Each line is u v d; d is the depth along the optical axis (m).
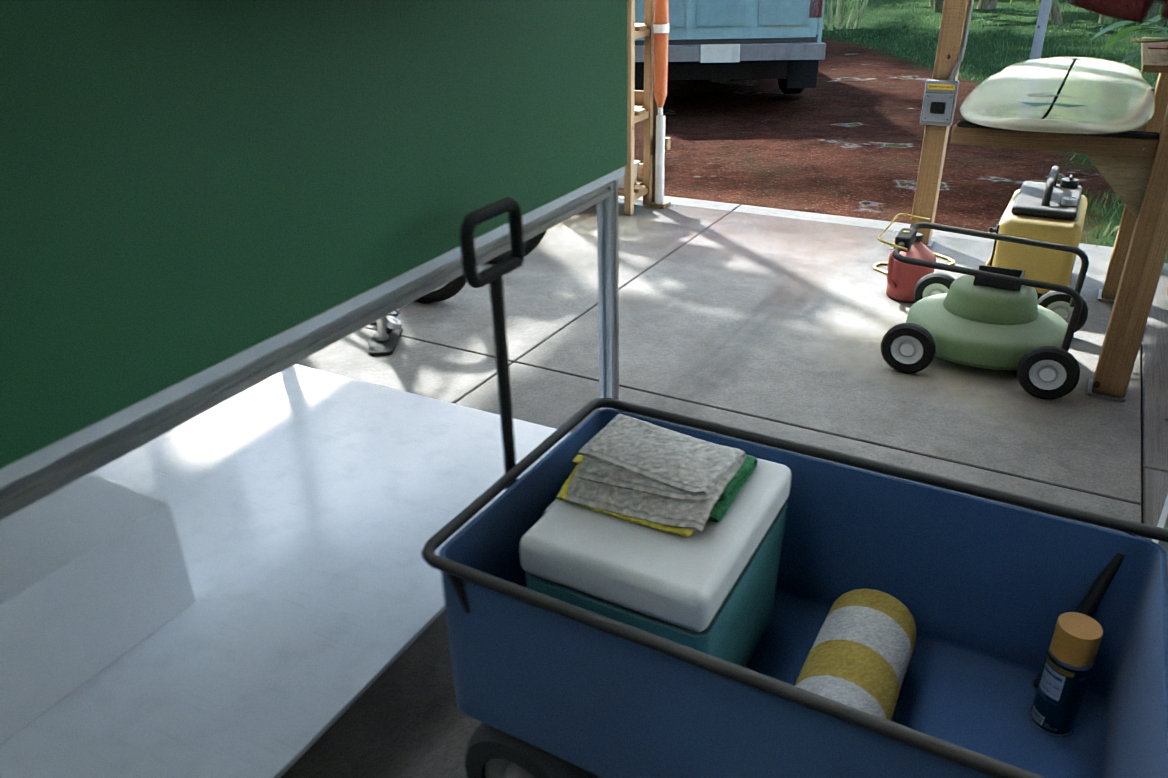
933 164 3.883
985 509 1.300
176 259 0.883
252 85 0.923
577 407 2.717
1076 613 1.212
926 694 1.328
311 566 1.678
